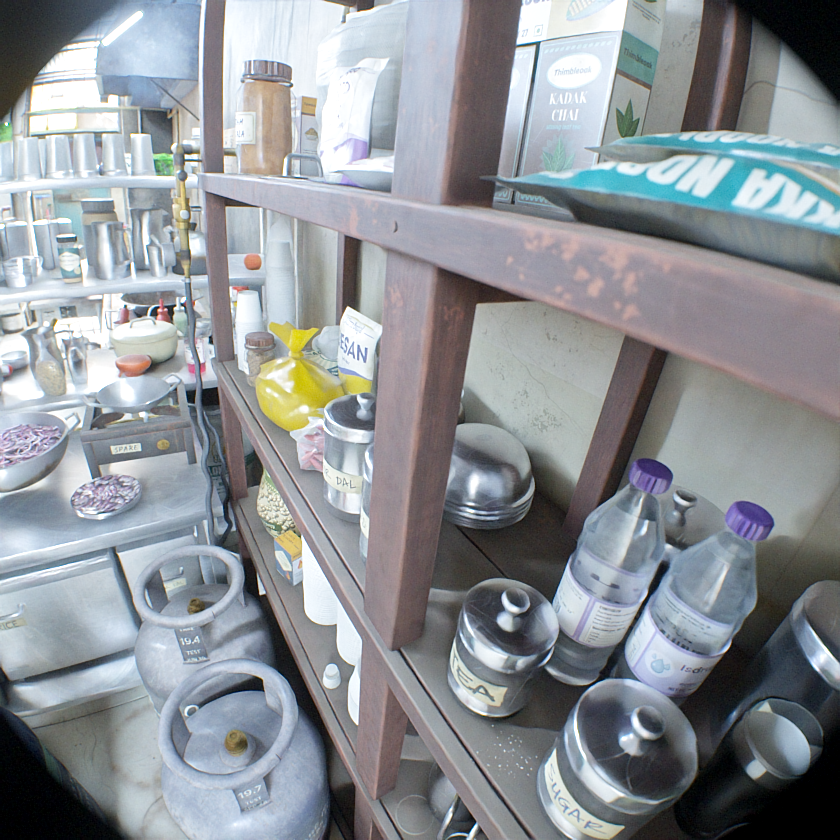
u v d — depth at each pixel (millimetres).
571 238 196
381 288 1175
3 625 1064
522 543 679
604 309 189
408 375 355
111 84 3192
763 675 374
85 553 1166
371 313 1247
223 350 1152
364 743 672
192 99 3121
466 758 401
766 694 361
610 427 611
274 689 825
